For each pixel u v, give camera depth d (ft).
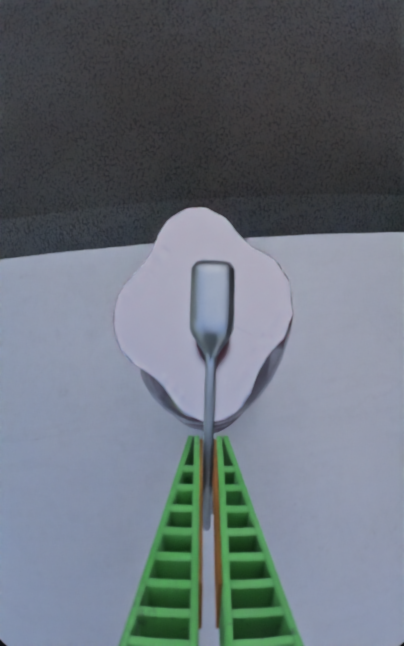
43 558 1.030
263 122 2.991
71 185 3.165
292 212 3.315
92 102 2.884
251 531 0.371
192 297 0.454
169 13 2.612
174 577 0.352
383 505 1.043
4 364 1.137
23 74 2.738
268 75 2.831
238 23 2.656
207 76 2.832
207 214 0.553
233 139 3.047
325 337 1.137
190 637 0.276
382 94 2.868
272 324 0.525
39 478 1.075
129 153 3.073
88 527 1.049
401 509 1.038
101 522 1.051
